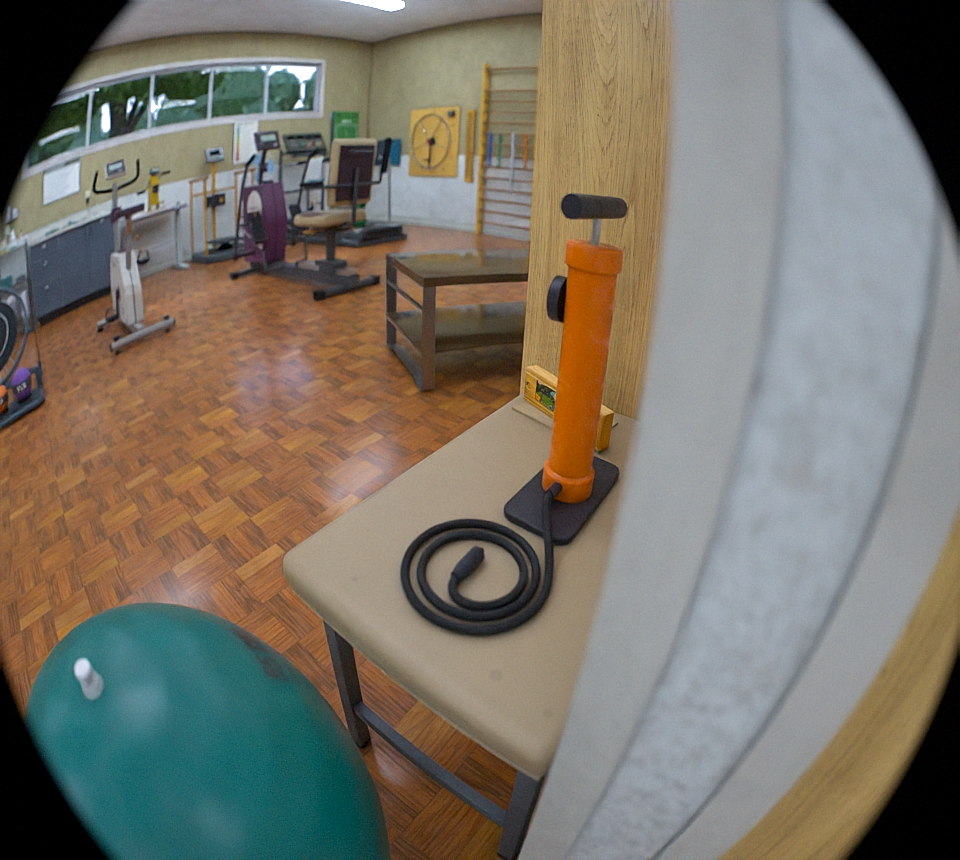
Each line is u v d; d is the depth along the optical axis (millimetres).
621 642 239
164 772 260
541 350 1128
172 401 1953
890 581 137
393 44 6377
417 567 584
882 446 133
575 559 622
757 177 134
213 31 4223
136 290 2644
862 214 114
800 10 94
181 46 3956
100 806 205
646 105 781
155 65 3773
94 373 2243
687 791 247
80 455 1509
